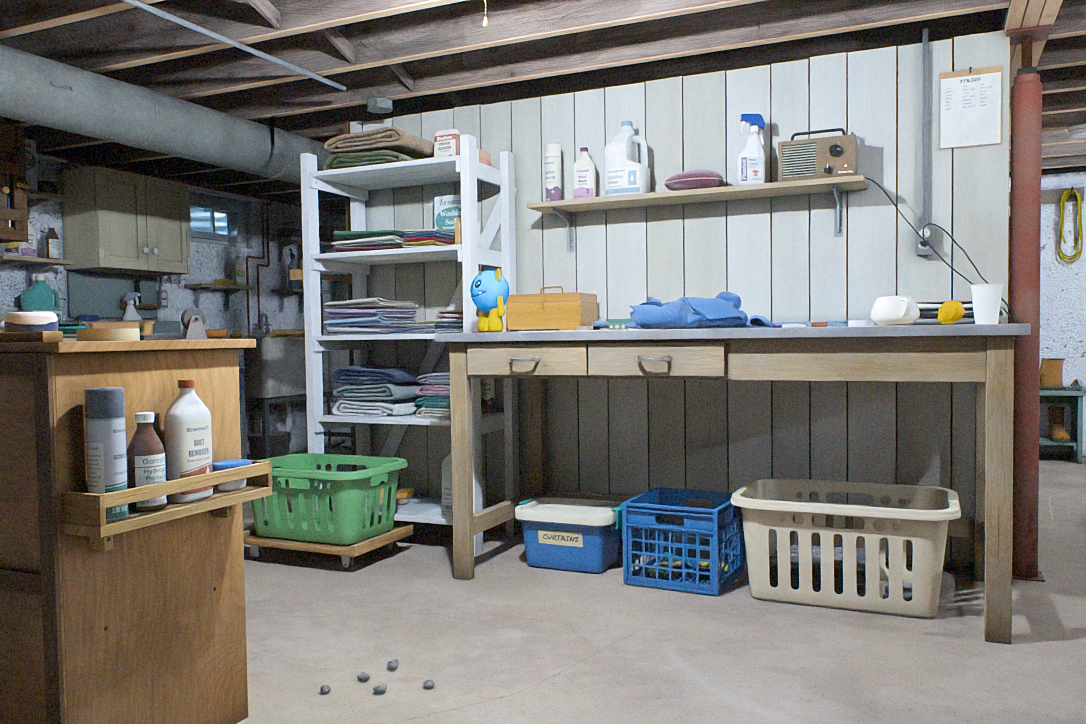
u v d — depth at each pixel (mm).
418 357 3922
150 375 1709
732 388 3340
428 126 3849
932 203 3024
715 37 3063
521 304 3386
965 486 3019
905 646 2334
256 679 2174
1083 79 3641
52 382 1519
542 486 3586
